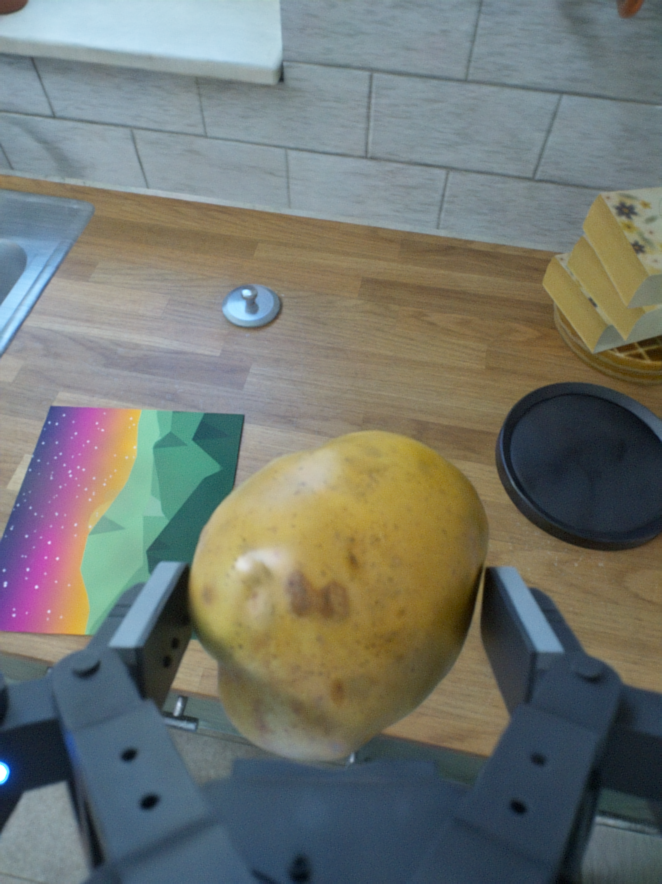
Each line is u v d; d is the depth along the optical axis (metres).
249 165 0.745
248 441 0.598
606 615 0.511
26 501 0.556
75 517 0.548
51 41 0.643
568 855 0.088
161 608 0.127
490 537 0.548
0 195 0.795
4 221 0.767
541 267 0.743
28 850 1.154
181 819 0.072
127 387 0.632
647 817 0.930
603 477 0.565
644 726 0.101
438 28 0.577
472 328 0.686
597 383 0.646
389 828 0.078
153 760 0.081
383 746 0.837
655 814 0.105
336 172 0.730
